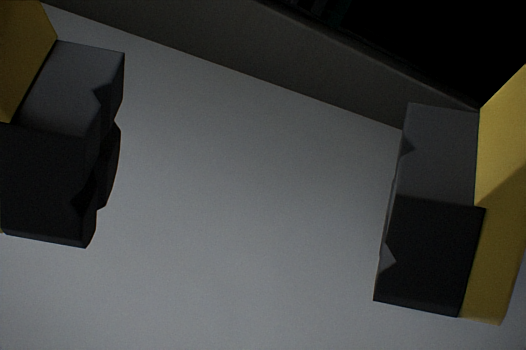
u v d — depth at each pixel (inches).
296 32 26.59
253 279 10.61
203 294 9.75
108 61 6.13
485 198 5.48
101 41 18.23
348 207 14.58
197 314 9.28
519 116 5.64
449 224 5.60
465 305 5.84
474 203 5.52
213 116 16.38
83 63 6.09
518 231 5.55
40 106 5.80
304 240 12.44
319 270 11.66
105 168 6.27
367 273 12.23
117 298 8.93
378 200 15.61
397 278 5.81
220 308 9.61
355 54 27.15
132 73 16.90
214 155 14.32
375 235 13.83
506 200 5.47
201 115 16.13
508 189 5.43
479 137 5.88
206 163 13.81
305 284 11.07
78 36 17.87
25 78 5.85
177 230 11.05
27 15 6.00
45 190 5.85
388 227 5.66
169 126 14.79
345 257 12.46
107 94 6.02
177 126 14.96
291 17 26.83
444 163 5.76
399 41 40.93
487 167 5.62
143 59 18.22
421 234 5.65
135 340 8.34
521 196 5.44
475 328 11.93
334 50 26.97
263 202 13.21
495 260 5.66
